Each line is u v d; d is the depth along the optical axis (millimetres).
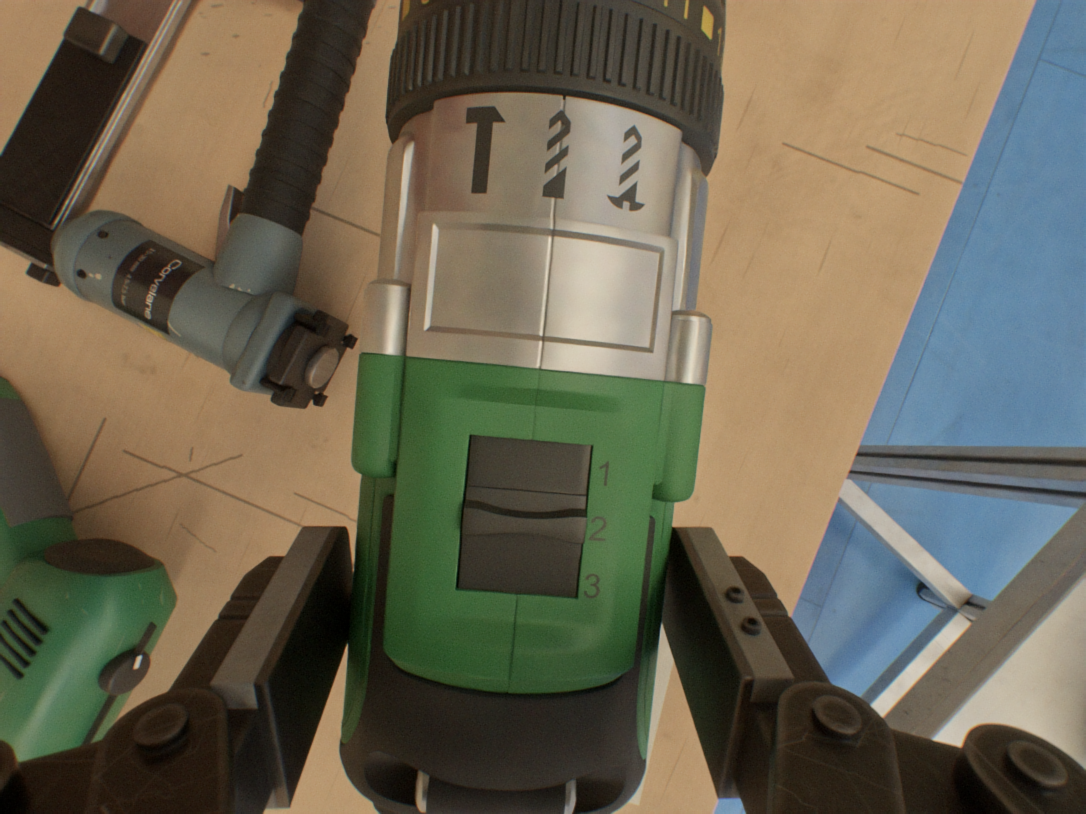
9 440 319
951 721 424
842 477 344
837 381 348
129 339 358
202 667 79
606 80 81
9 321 360
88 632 272
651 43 83
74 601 272
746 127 357
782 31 360
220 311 305
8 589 279
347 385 353
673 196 89
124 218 327
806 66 359
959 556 1207
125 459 354
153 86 367
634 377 83
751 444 347
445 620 83
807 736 67
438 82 86
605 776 95
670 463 89
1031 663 425
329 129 331
